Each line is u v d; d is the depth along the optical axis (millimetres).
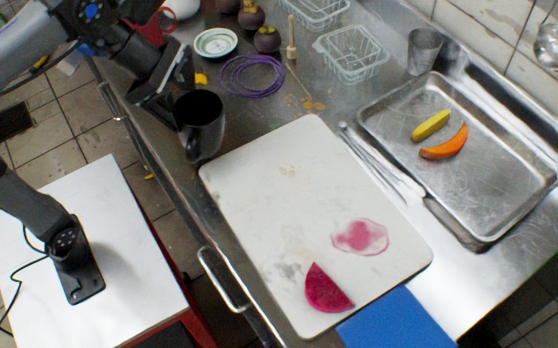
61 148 2005
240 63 1007
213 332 1534
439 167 832
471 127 880
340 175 814
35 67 2287
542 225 759
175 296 830
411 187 810
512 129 878
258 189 805
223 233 779
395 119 898
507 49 822
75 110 2131
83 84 2227
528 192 794
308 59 1005
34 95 2207
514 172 819
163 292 835
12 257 884
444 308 690
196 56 1027
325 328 667
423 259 720
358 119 866
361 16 1083
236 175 824
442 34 927
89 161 1957
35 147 2016
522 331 1224
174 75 678
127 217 926
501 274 715
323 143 855
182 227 1761
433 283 714
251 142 863
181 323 1236
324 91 950
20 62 543
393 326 674
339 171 819
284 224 766
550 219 765
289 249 740
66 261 824
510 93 848
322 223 764
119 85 988
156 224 1773
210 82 978
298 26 1070
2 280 856
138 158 1954
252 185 811
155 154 881
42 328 801
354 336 662
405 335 665
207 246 875
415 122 892
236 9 1091
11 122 2112
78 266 858
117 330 797
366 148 858
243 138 890
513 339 1283
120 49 634
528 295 1126
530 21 746
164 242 1729
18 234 913
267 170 827
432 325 671
